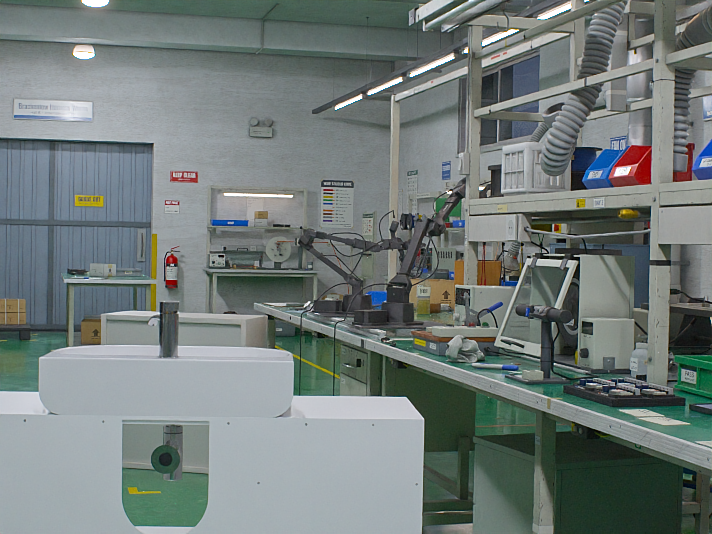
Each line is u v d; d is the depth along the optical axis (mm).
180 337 5943
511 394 2986
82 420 2544
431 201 13762
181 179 14685
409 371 4596
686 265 8245
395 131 6785
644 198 3079
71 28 12090
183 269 14723
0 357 11284
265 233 14962
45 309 14605
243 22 12519
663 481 3207
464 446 4626
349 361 4810
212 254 14335
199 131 14728
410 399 4600
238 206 14870
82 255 14688
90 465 2548
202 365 2558
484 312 3972
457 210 12656
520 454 3244
